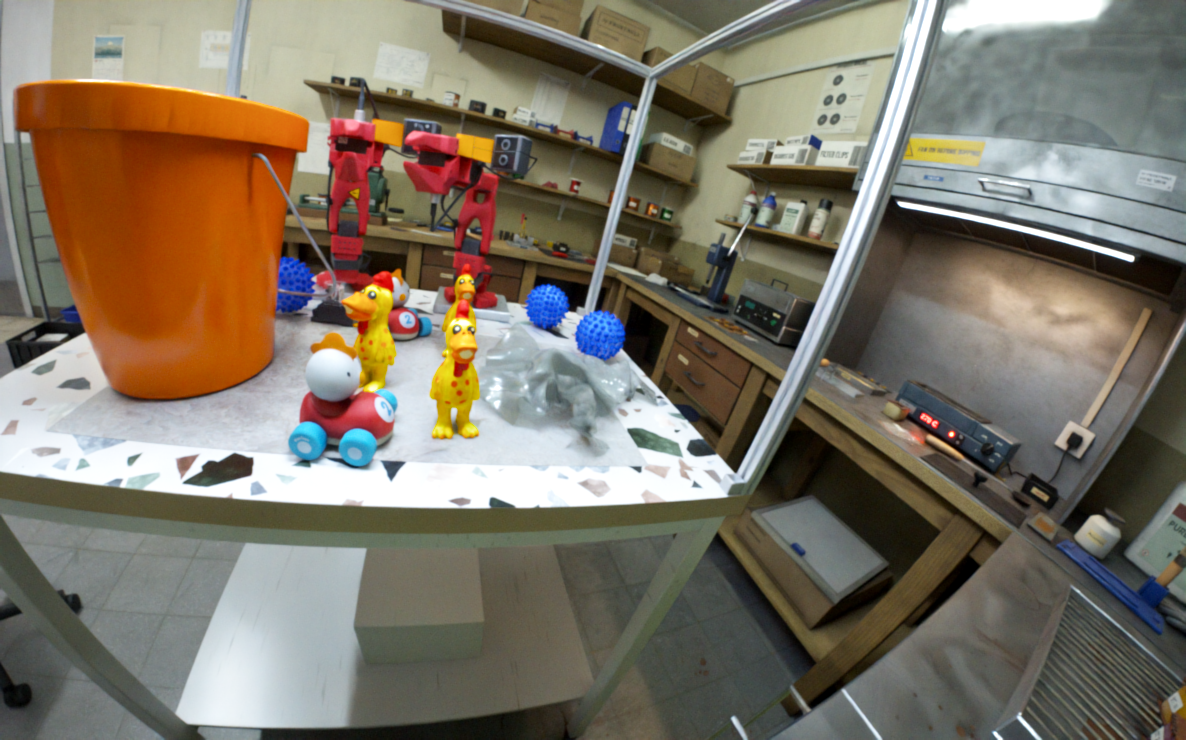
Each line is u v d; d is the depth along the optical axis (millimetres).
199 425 255
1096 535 475
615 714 840
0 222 975
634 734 800
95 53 918
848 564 1132
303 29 1383
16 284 1157
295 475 254
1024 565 403
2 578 156
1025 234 745
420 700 588
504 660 716
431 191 368
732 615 1222
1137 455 597
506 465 347
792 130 1774
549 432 417
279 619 614
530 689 674
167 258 211
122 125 141
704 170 2487
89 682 419
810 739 179
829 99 1540
